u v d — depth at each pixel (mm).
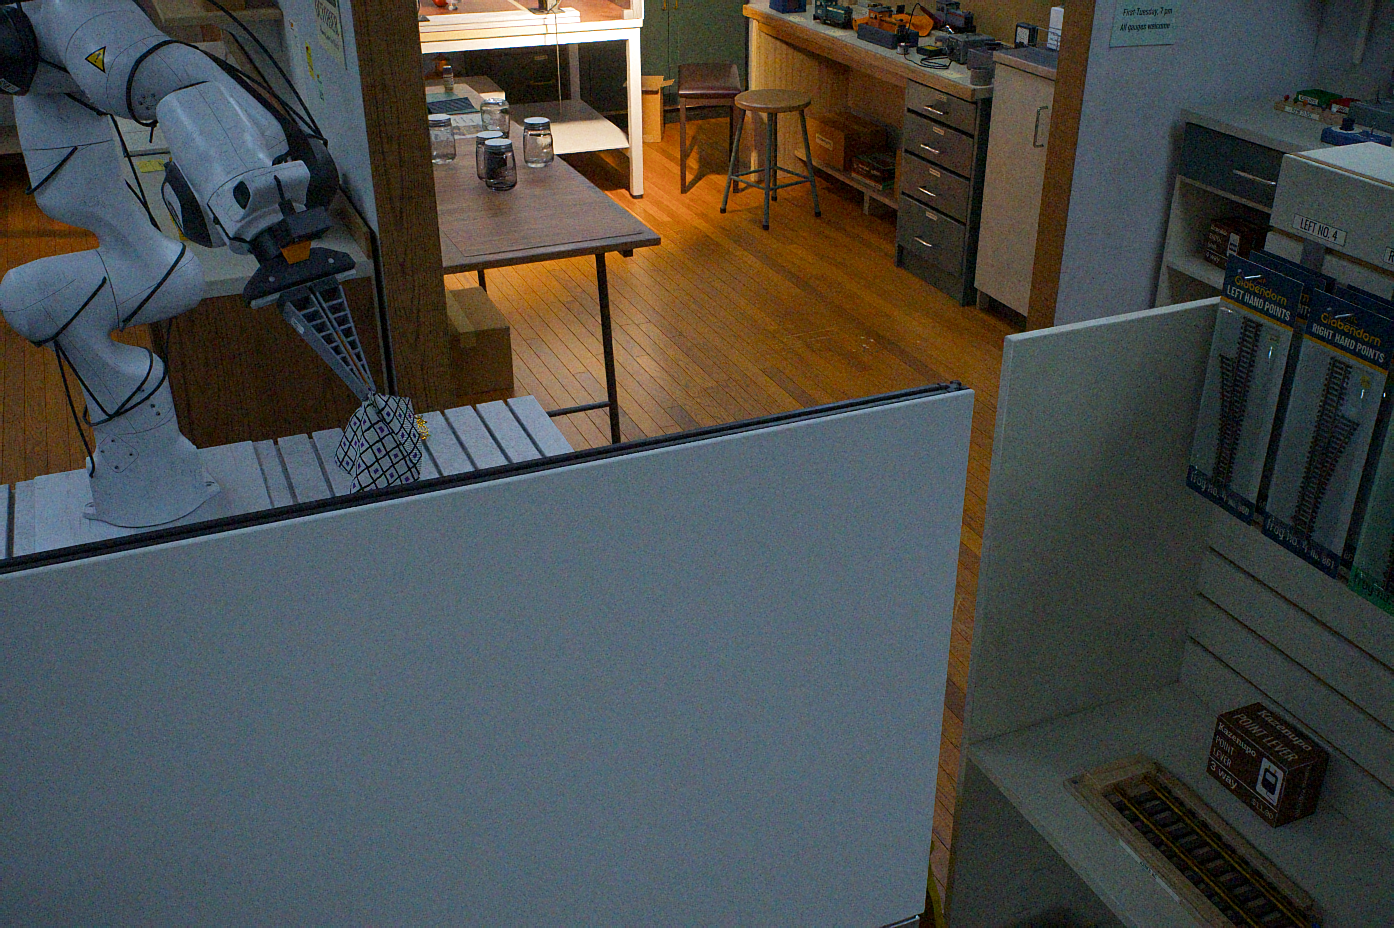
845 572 1106
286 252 1386
